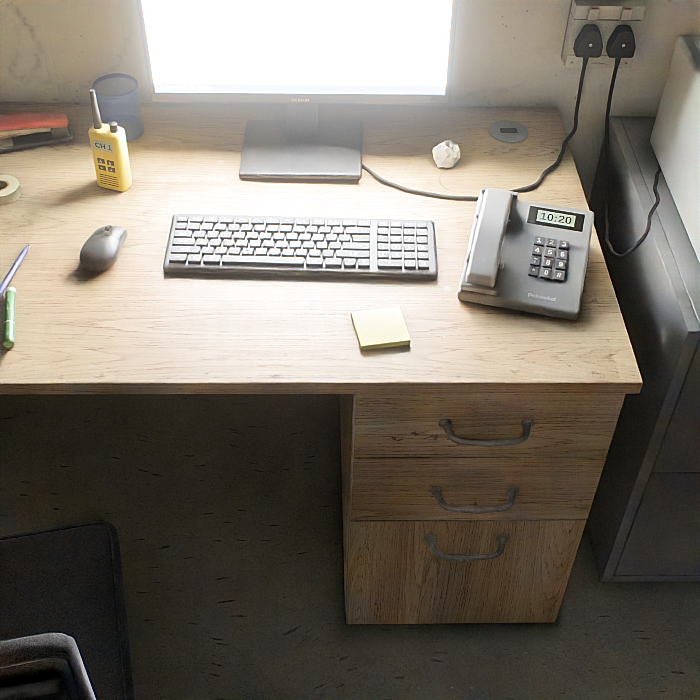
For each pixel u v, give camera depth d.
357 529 1.791
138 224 1.753
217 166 1.879
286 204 1.803
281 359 1.534
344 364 1.530
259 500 2.253
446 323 1.599
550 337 1.583
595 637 2.038
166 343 1.552
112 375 1.502
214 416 2.422
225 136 1.948
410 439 1.627
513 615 2.001
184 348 1.545
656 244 1.784
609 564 2.083
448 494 1.728
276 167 1.855
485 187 1.709
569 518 1.784
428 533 1.804
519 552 1.852
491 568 1.886
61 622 1.514
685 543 2.038
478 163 1.907
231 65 1.790
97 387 1.496
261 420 2.417
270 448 2.358
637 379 1.524
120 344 1.547
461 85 2.017
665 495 1.927
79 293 1.626
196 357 1.532
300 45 1.762
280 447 2.360
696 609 2.089
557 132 1.987
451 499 1.738
